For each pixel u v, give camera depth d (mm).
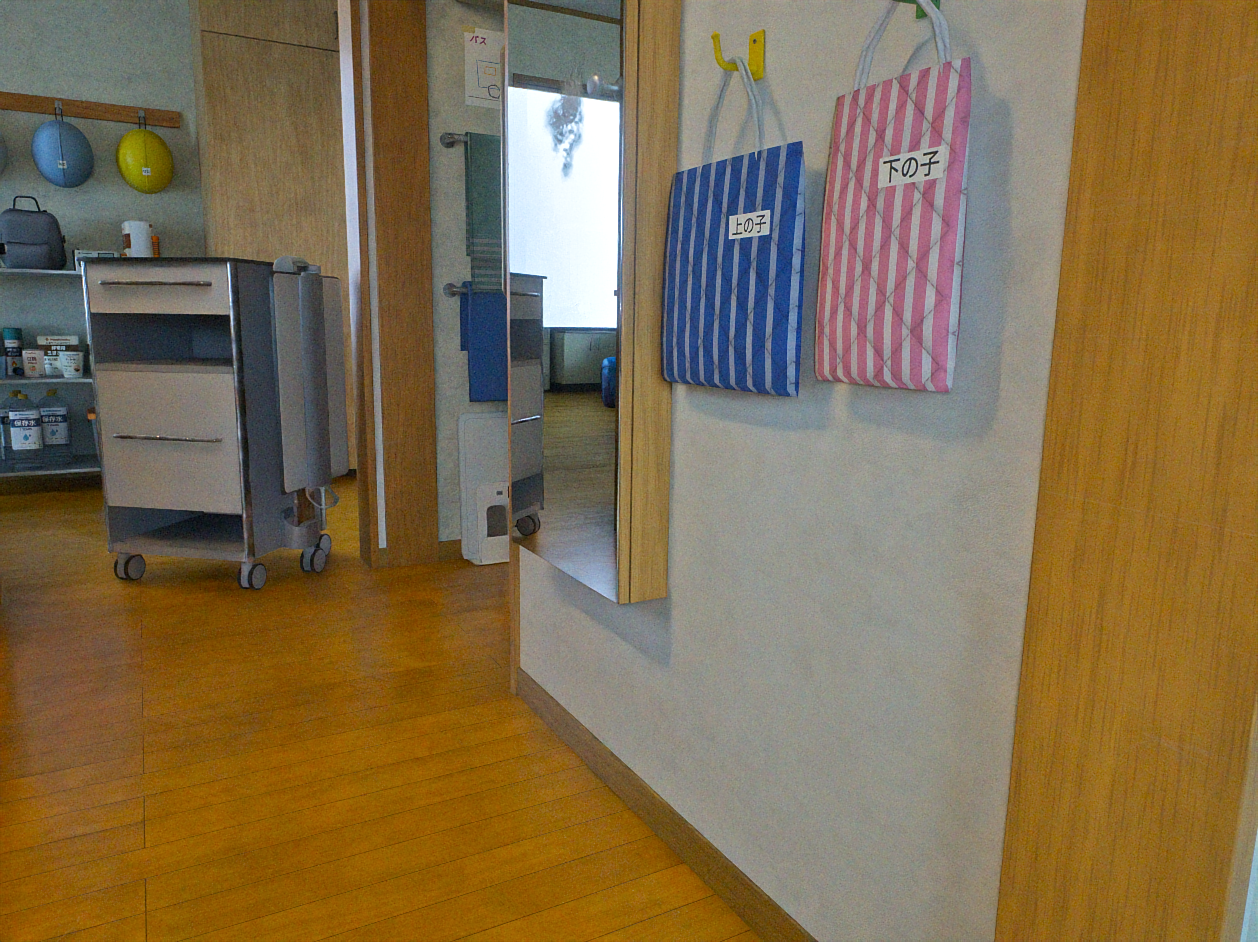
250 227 3666
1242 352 499
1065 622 608
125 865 1176
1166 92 525
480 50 2494
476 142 2456
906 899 844
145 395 2285
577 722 1482
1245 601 507
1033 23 662
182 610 2192
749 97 908
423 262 2494
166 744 1508
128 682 1759
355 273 2473
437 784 1392
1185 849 547
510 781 1404
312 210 3773
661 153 1088
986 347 719
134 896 1114
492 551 2637
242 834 1250
